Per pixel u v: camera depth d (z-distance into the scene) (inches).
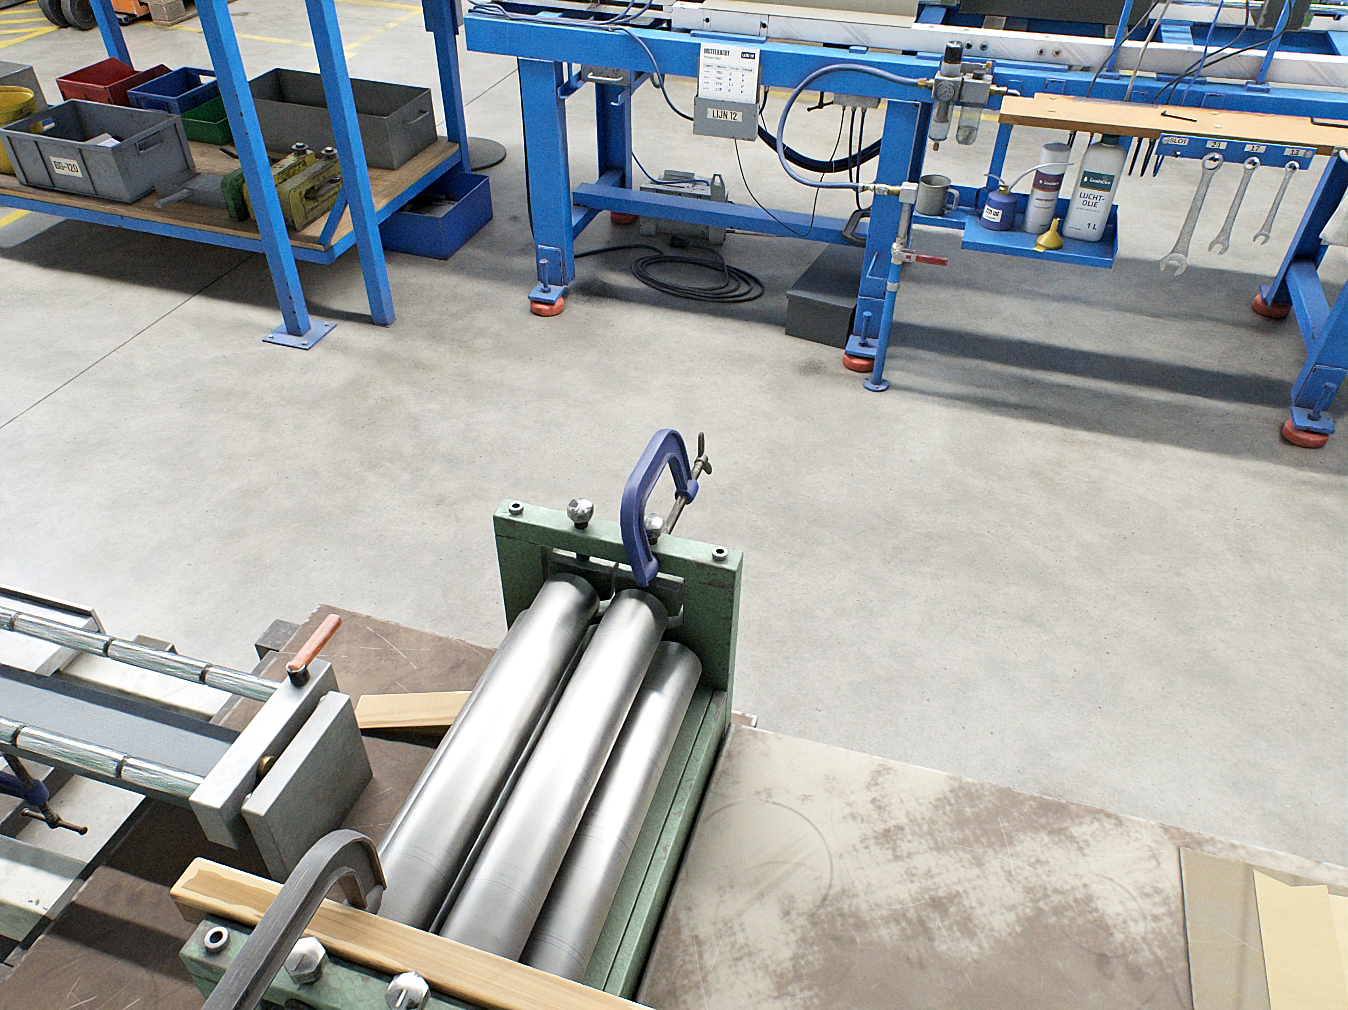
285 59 192.47
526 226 138.49
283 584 84.73
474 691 31.59
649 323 118.67
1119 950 28.78
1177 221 141.01
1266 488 95.84
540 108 107.69
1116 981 28.12
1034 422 103.83
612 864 27.24
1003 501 94.01
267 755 31.28
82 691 35.78
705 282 126.62
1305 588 85.60
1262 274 128.99
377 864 22.73
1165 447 100.69
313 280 125.80
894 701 75.79
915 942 29.14
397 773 36.15
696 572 31.42
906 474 97.00
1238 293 125.15
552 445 100.06
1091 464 98.47
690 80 186.56
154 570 85.90
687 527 90.76
